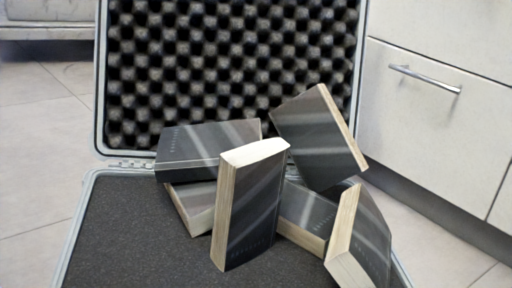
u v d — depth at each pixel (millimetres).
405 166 1108
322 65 933
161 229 754
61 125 1336
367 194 748
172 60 879
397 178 1204
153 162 1226
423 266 999
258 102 920
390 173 1218
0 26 1589
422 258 1023
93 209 775
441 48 982
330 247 647
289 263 722
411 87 1053
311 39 950
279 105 944
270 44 918
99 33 858
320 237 721
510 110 904
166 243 726
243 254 696
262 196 672
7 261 857
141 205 802
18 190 1046
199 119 901
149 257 694
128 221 760
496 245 1044
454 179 1021
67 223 971
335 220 708
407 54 1043
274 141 687
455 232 1113
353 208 692
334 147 856
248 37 897
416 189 1169
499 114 921
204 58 902
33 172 1115
